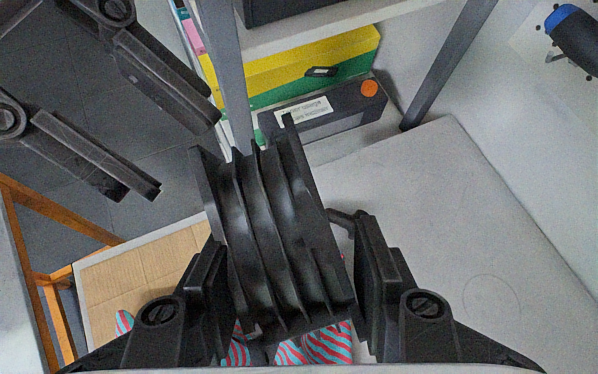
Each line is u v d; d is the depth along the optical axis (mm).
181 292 96
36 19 1816
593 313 425
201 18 259
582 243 422
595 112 333
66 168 103
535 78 397
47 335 585
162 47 114
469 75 488
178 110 121
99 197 1412
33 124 99
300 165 108
